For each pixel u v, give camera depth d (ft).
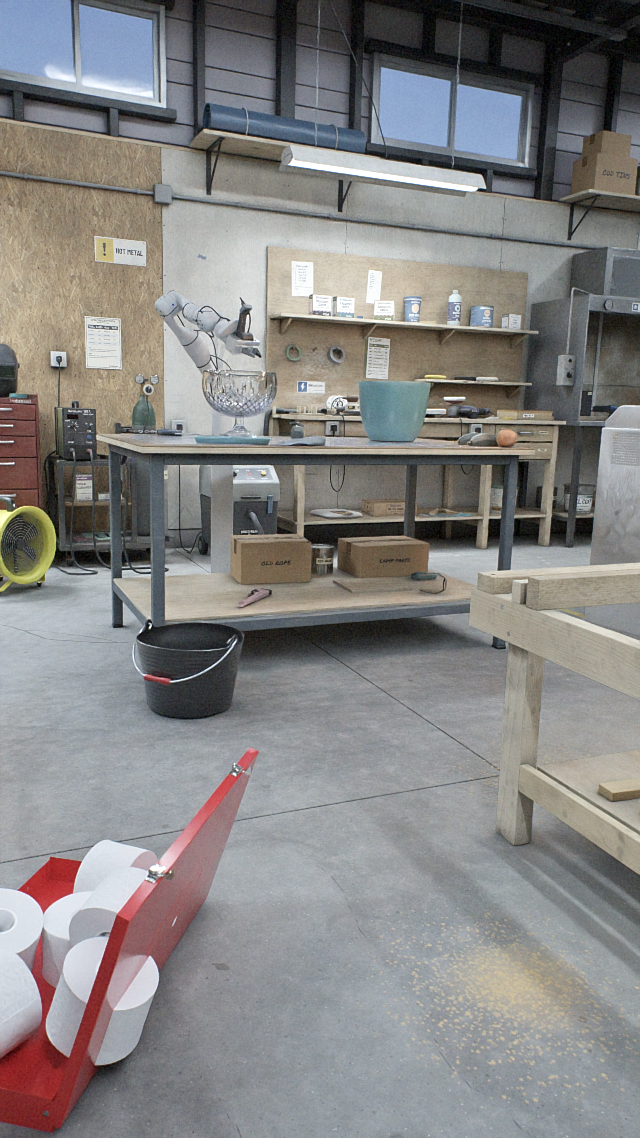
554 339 19.974
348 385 19.139
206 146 16.844
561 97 20.355
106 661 10.243
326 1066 4.095
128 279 16.947
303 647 11.064
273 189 17.745
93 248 16.593
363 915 5.288
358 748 7.845
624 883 5.748
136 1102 3.866
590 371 21.097
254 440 9.598
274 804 6.705
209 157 17.111
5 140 15.689
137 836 6.163
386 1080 4.023
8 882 5.553
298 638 11.485
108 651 10.652
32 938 4.487
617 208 21.034
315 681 9.713
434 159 19.067
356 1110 3.852
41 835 6.149
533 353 20.704
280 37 17.332
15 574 13.810
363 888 5.581
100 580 14.817
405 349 19.530
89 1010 3.542
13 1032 3.975
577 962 4.915
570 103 20.473
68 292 16.560
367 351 19.166
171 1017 4.386
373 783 7.128
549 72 19.856
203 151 17.065
